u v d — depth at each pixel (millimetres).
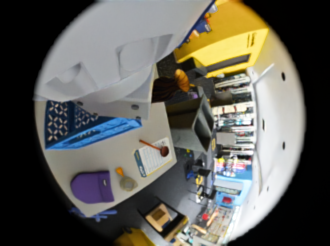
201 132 1066
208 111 1123
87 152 282
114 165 368
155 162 560
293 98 508
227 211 3300
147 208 1130
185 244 1762
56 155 164
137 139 486
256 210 964
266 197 849
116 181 355
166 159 636
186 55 1870
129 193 388
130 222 811
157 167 567
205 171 2277
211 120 1200
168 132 675
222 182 4043
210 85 4360
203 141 1057
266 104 2195
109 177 318
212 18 1068
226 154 4153
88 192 220
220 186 3810
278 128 1315
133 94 52
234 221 2323
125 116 85
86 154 277
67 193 144
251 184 2795
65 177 169
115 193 331
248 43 1079
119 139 410
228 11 745
